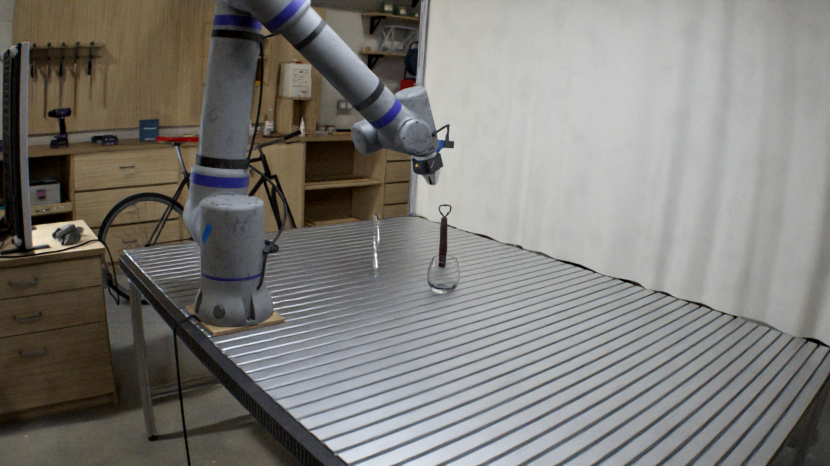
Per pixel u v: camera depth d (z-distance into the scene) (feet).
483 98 7.828
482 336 4.810
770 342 4.822
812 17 4.520
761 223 5.233
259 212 4.559
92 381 7.196
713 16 5.298
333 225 8.144
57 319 6.740
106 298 11.362
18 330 6.394
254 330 4.606
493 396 3.846
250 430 7.475
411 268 6.480
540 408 3.711
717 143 5.491
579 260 7.025
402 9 17.506
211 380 7.329
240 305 4.541
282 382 3.836
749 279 5.380
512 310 5.437
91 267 6.945
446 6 8.138
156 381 8.409
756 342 4.907
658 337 4.919
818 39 4.512
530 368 4.276
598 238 6.726
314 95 16.778
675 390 4.046
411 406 3.667
